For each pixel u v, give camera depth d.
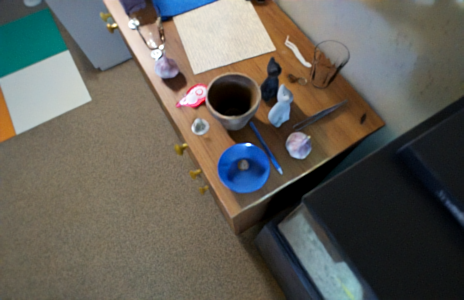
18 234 1.317
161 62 0.646
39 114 1.564
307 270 0.519
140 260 1.266
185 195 1.380
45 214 1.352
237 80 0.576
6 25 1.828
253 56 0.700
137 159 1.458
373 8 0.527
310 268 0.486
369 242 0.284
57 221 1.339
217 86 0.573
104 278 1.239
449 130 0.303
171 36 0.731
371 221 0.292
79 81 1.648
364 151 0.781
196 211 1.349
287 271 0.689
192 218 1.336
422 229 0.288
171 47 0.717
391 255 0.279
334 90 0.660
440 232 0.287
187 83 0.673
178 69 0.667
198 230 1.314
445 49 0.448
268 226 0.622
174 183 1.405
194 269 1.249
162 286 1.224
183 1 0.774
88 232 1.317
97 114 1.566
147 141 1.497
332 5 0.615
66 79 1.655
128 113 1.566
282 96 0.536
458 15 0.408
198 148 0.607
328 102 0.647
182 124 0.630
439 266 0.275
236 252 1.274
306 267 0.513
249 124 0.628
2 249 1.292
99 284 1.230
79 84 1.640
